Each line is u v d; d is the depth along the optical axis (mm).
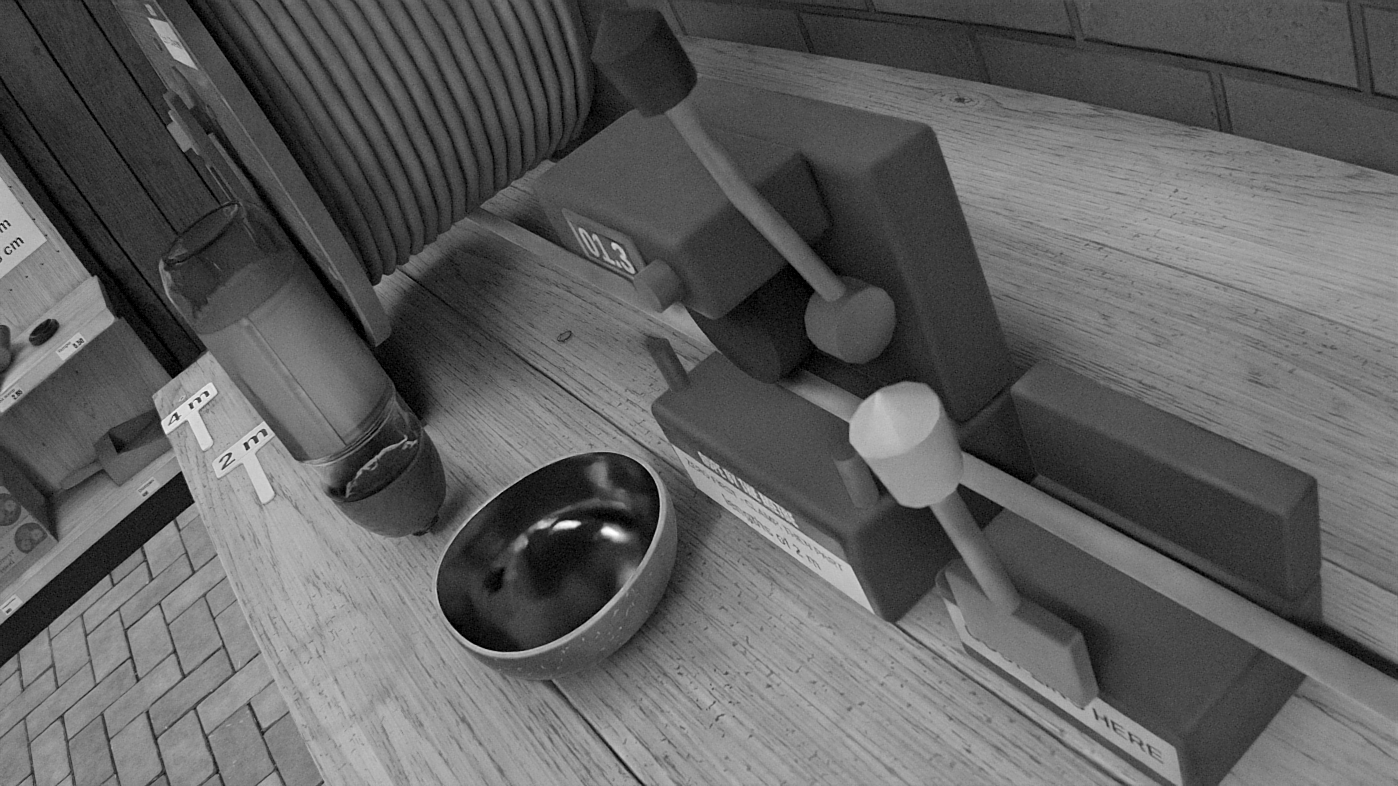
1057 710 444
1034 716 457
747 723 516
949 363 482
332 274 722
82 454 2718
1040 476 478
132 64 2523
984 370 494
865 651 519
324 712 637
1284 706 409
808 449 534
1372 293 541
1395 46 546
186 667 2149
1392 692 313
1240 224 624
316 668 670
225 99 602
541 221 998
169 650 2218
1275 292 573
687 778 506
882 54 957
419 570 700
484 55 714
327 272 778
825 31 1001
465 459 770
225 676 2078
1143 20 694
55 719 2210
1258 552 376
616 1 712
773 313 508
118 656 2284
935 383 495
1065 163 740
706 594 587
